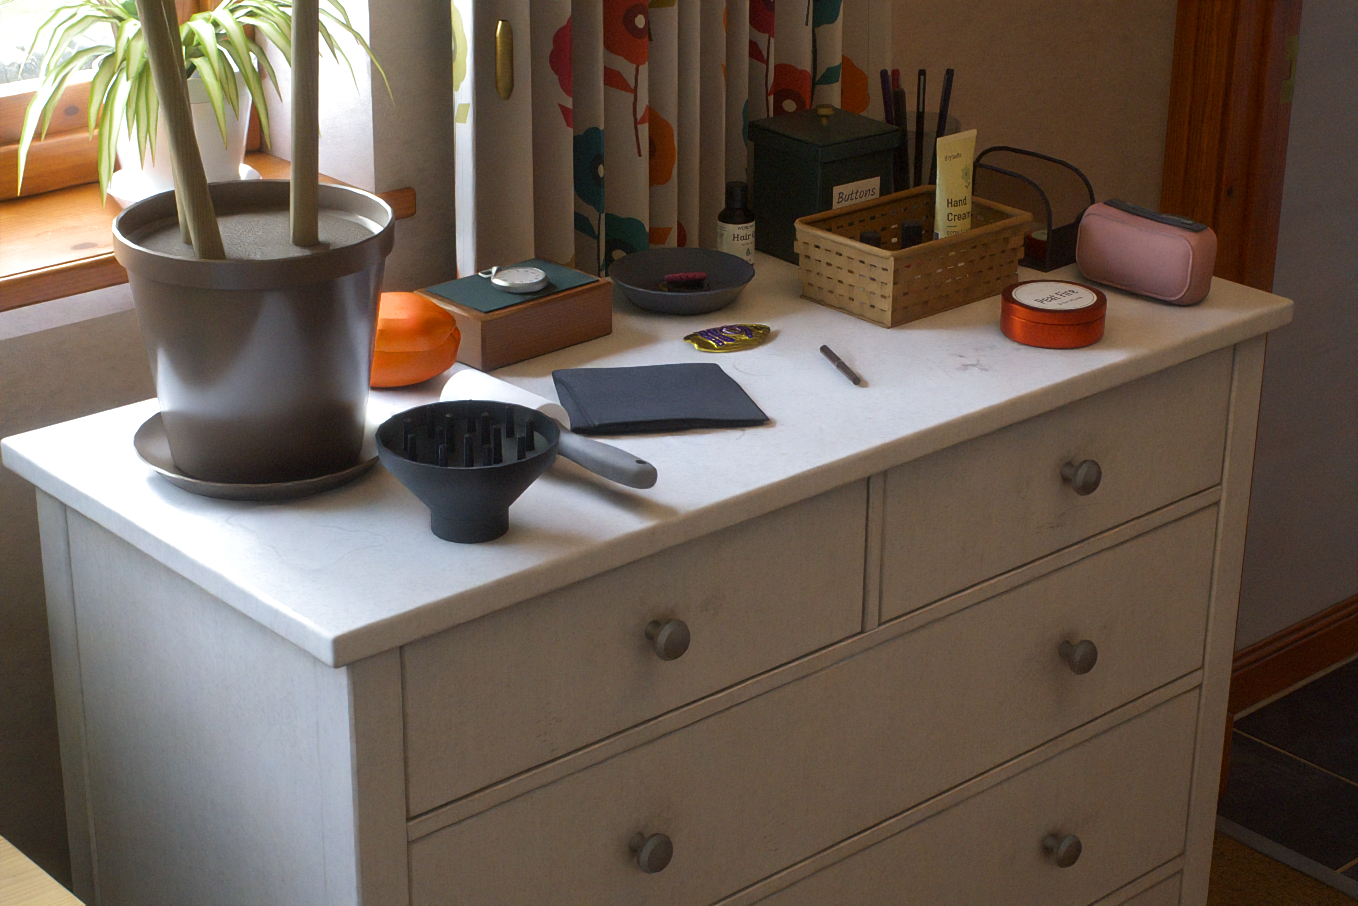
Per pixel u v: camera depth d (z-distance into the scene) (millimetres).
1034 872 2385
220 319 1844
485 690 1832
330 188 1996
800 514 2008
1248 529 3528
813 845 2145
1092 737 2387
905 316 2293
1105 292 2382
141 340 2219
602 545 1848
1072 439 2223
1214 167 2973
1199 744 2513
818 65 2551
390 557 1820
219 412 1886
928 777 2227
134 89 2114
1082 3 2948
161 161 2233
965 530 2158
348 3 2298
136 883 2087
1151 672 2420
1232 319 2316
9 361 2137
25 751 2264
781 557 2008
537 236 2389
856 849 2186
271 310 1843
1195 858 2571
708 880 2065
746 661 2017
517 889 1916
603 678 1911
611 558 1857
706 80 2459
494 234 2348
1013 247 2359
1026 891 2386
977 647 2219
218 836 1953
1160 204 3037
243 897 1947
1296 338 3467
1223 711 2524
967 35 2830
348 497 1918
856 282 2292
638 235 2434
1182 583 2410
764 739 2060
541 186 2367
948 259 2301
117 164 2366
